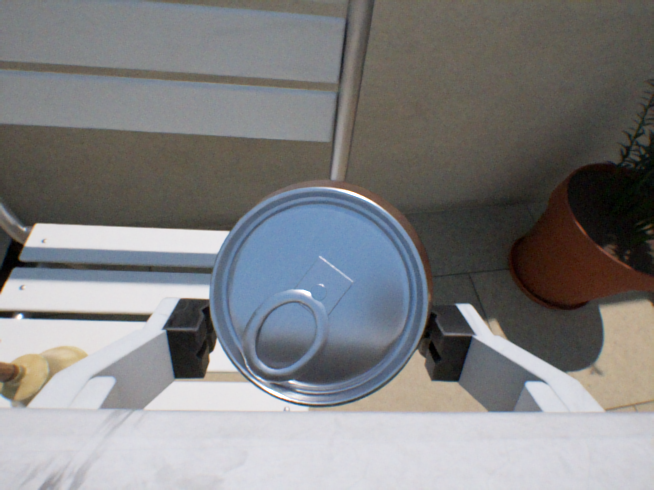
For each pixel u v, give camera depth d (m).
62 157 0.701
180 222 0.956
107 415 0.056
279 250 0.088
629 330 0.944
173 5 0.274
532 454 0.053
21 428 0.053
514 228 1.094
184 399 0.376
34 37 0.287
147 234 0.477
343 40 0.296
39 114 0.340
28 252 0.448
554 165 0.974
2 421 0.054
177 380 0.786
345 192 0.084
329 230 0.087
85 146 0.685
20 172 0.718
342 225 0.087
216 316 0.086
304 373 0.085
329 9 0.528
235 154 0.763
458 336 0.093
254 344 0.086
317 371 0.086
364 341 0.085
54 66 0.542
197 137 0.707
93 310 0.417
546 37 0.621
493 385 0.089
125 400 0.082
